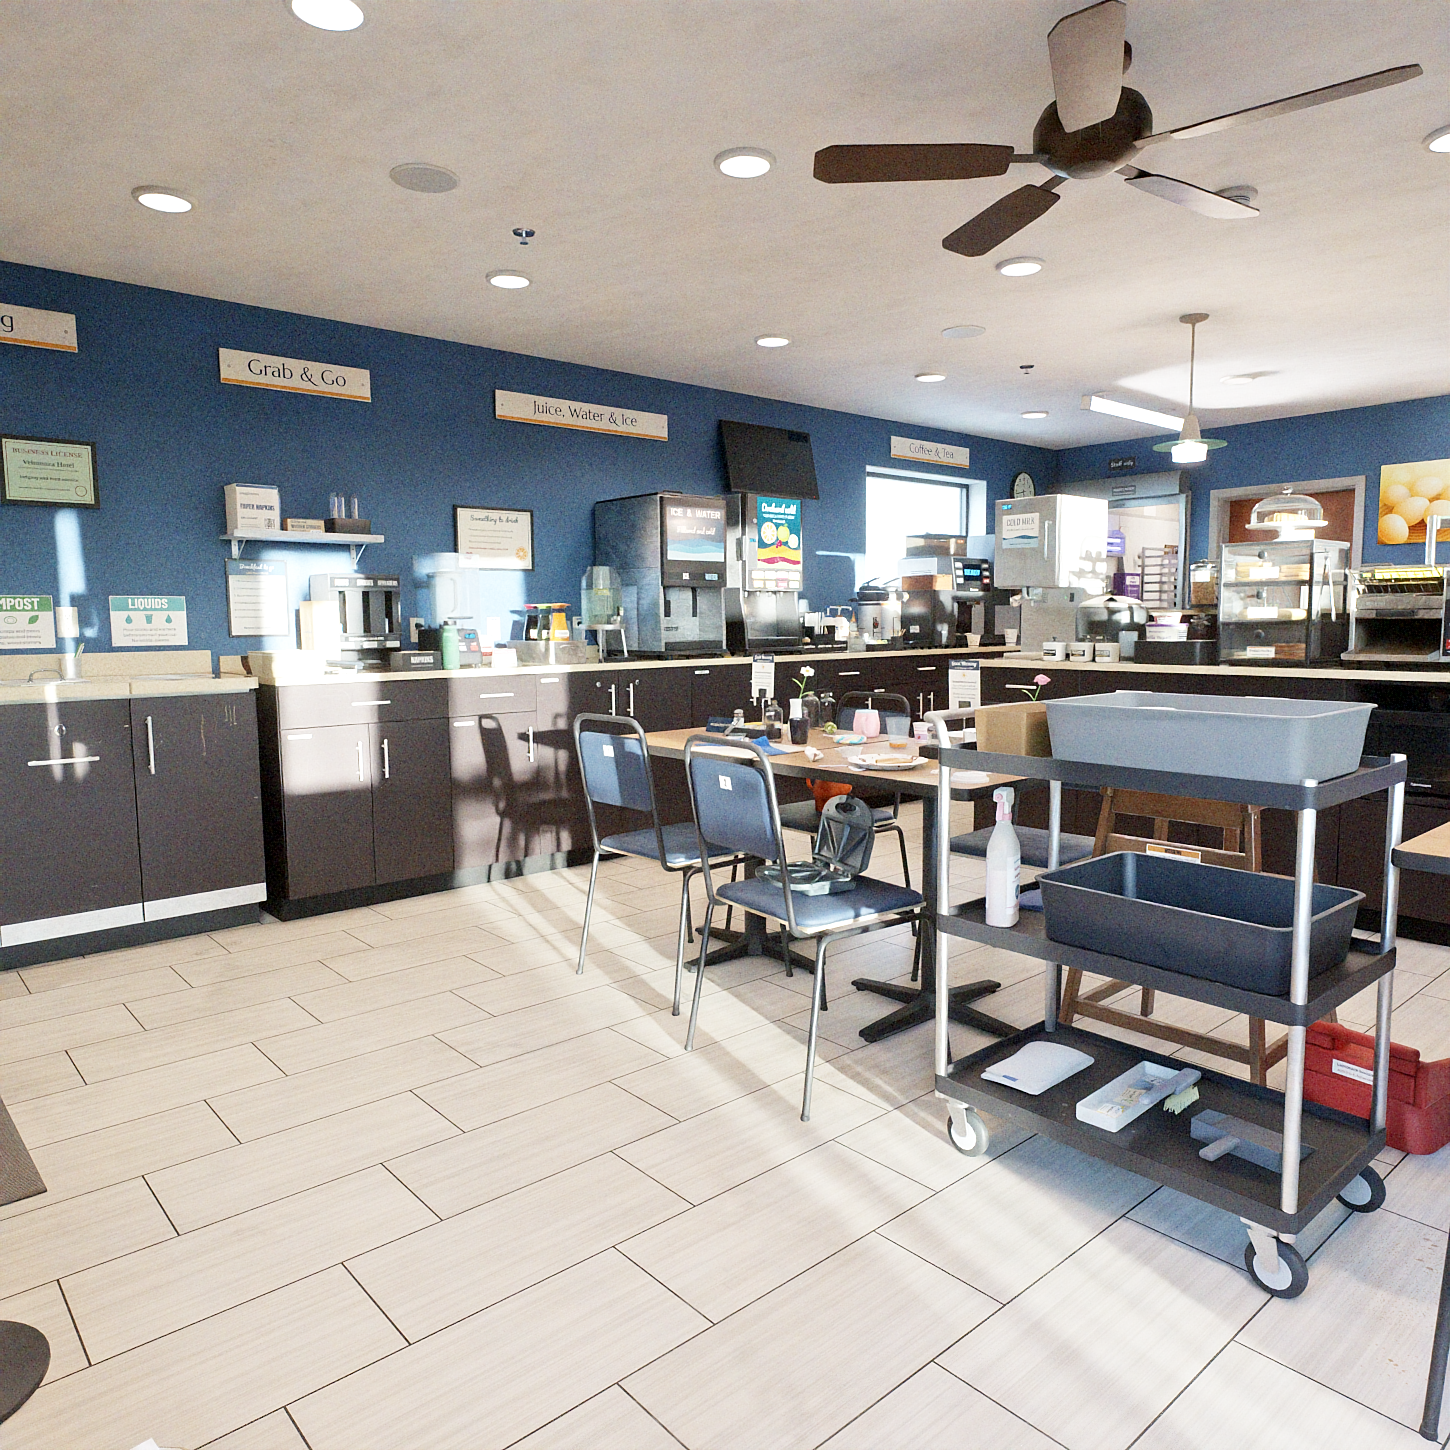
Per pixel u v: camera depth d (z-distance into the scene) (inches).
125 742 142.82
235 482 171.69
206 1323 68.19
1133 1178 84.67
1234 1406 60.24
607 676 190.96
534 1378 62.98
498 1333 66.98
